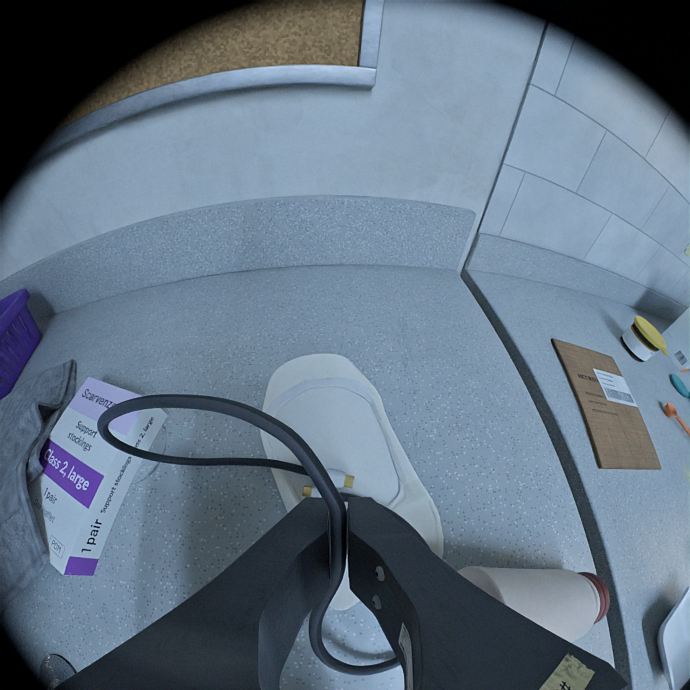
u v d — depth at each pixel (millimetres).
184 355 212
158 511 141
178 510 145
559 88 123
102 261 209
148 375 196
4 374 145
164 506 144
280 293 270
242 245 261
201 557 132
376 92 150
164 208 203
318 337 237
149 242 217
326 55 109
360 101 157
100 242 189
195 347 218
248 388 200
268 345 227
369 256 308
